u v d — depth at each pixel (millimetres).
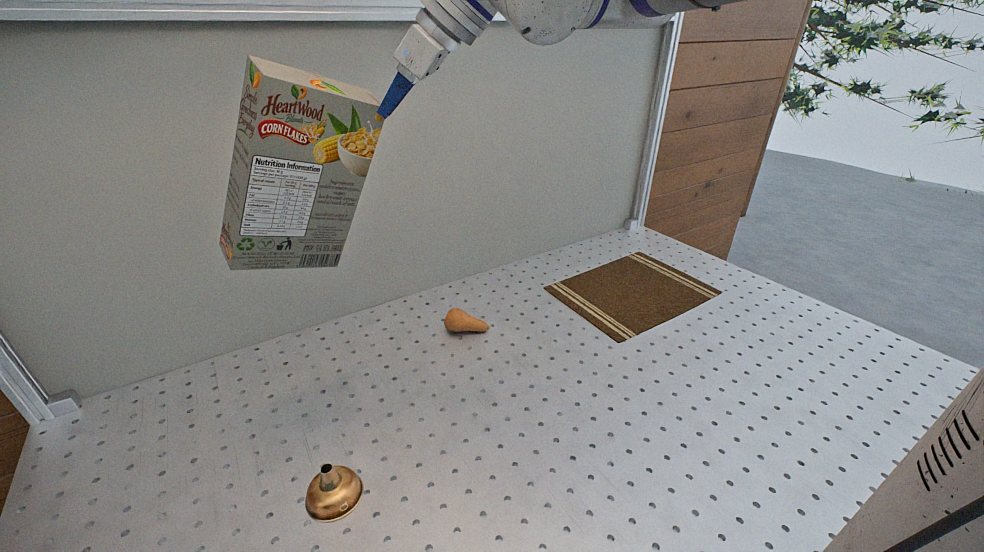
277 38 887
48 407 917
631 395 987
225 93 879
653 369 1061
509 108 1255
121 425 914
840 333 1186
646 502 768
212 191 941
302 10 864
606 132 1508
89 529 727
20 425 1148
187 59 825
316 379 1039
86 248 865
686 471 821
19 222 796
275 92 574
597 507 760
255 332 1131
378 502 768
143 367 1019
